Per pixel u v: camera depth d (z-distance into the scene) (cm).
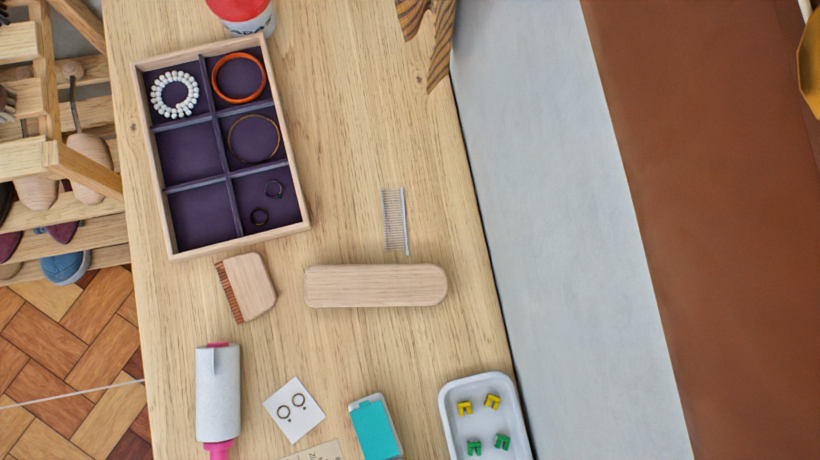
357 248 67.2
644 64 11.0
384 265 63.4
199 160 67.6
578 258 39.5
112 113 92.6
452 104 70.7
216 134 66.9
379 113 70.2
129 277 140.3
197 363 59.7
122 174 67.7
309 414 63.7
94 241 111.8
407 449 63.5
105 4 71.3
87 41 92.2
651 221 12.1
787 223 8.0
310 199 68.0
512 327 64.0
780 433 9.2
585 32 31.9
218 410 58.8
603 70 13.1
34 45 70.0
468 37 59.4
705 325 10.7
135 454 133.3
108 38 70.6
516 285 58.6
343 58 71.3
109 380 136.0
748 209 8.9
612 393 37.9
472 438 63.7
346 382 64.5
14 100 68.4
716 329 10.3
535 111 42.8
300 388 64.1
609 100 13.2
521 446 63.0
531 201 48.0
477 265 67.4
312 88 70.4
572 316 43.0
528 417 64.4
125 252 134.4
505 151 53.2
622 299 33.6
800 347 8.5
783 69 7.6
